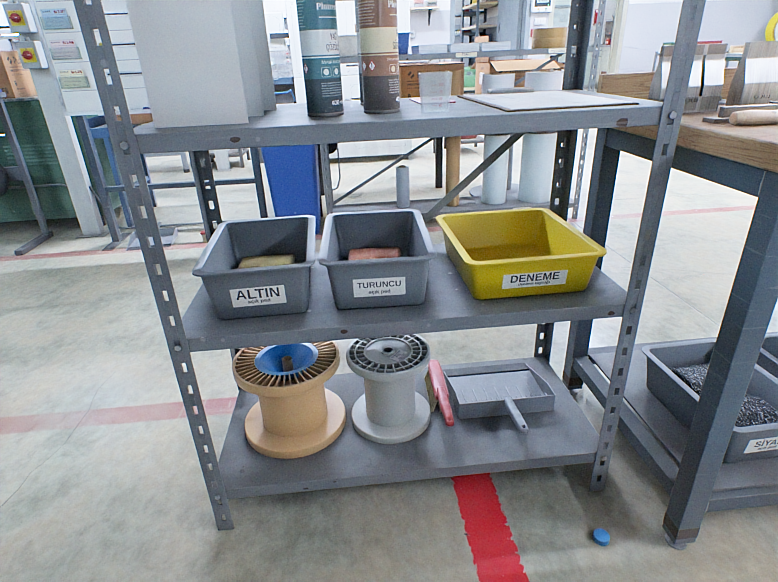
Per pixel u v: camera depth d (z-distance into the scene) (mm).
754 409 1060
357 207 3044
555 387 1337
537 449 1135
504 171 2910
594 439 1156
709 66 983
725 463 1042
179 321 881
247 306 944
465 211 2906
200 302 1033
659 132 813
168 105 787
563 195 1264
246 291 926
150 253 822
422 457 1127
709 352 1271
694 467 932
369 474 1088
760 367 1156
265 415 1169
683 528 993
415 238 1124
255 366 1135
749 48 978
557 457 1115
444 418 1139
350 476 1085
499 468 1113
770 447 1027
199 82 777
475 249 1230
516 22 6771
